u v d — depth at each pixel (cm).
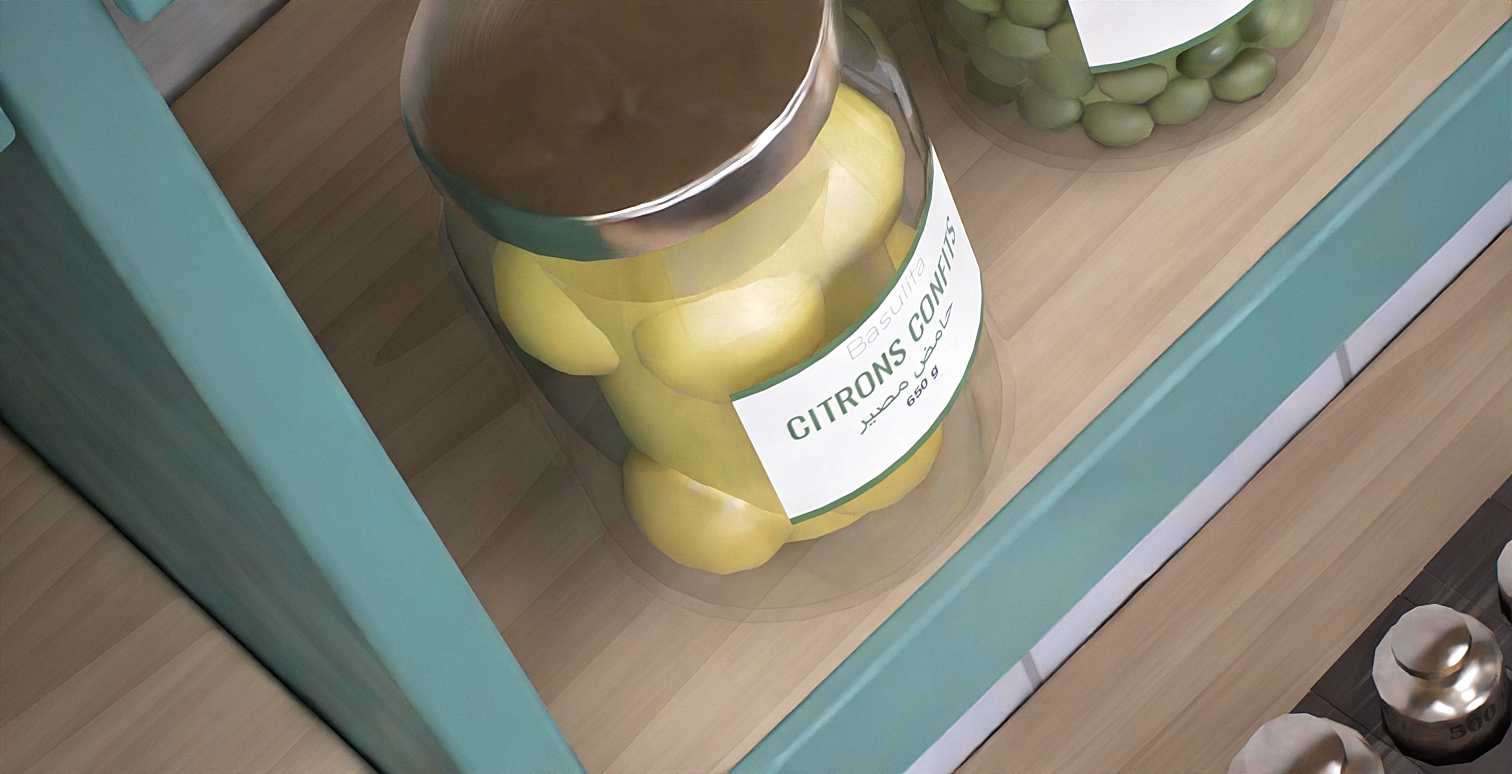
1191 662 133.9
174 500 75.6
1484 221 139.2
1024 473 81.7
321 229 89.7
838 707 79.0
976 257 84.9
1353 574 134.2
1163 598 135.5
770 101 70.7
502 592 83.3
